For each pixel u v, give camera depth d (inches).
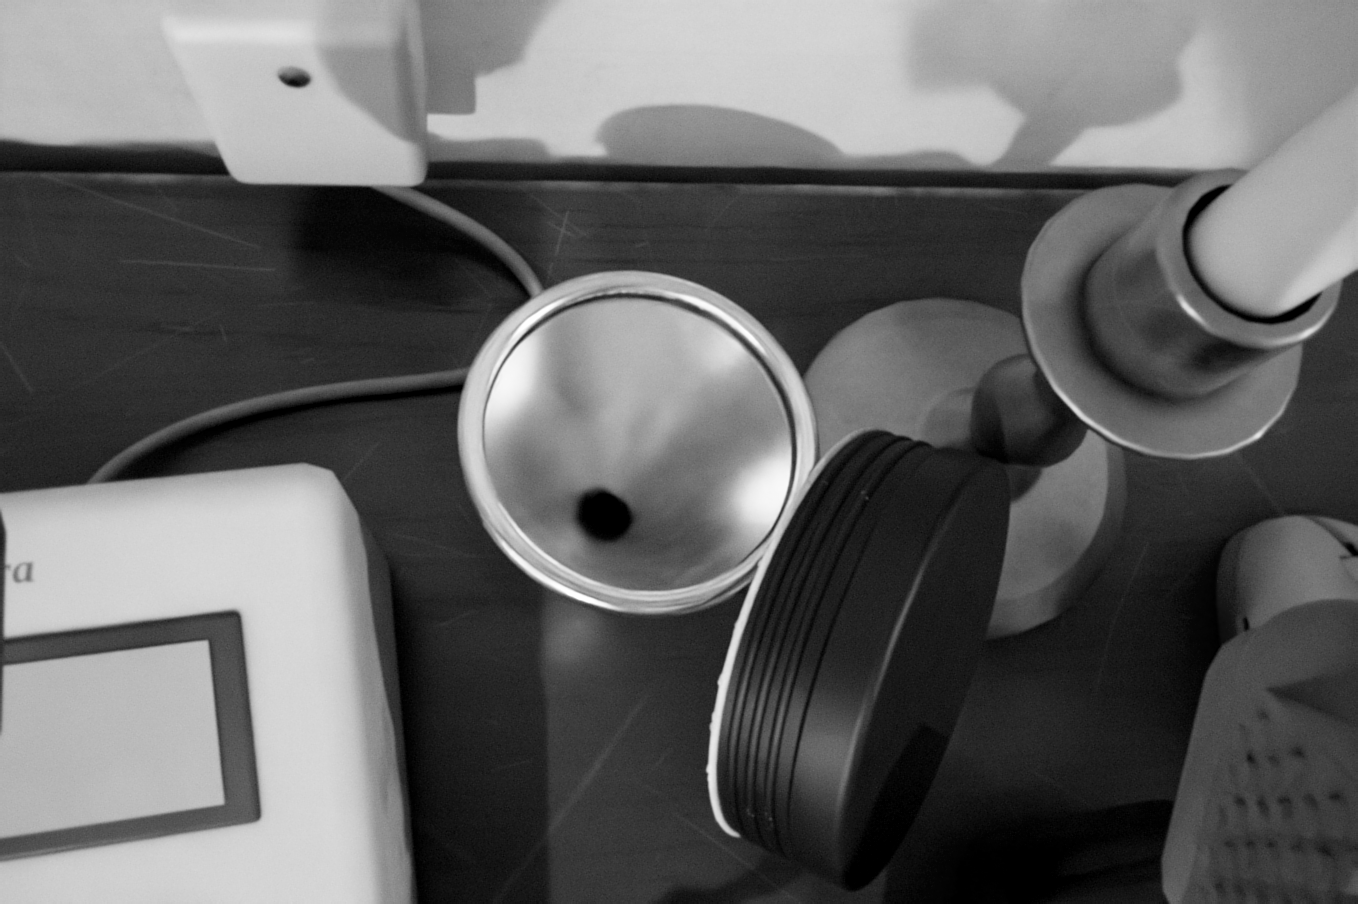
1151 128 12.27
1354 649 3.71
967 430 10.03
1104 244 7.62
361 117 8.70
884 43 10.49
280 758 6.82
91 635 6.64
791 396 8.33
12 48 9.79
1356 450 11.90
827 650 7.05
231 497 6.89
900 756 8.11
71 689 6.59
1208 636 11.07
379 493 10.29
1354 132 5.29
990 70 11.02
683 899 9.70
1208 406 7.39
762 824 7.76
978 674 10.63
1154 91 11.56
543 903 9.53
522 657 10.07
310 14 7.77
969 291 11.75
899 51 10.63
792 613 7.24
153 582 6.76
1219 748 4.06
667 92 11.05
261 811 6.79
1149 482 11.44
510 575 10.25
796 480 8.13
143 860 6.66
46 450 9.97
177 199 10.78
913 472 7.70
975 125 11.99
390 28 7.86
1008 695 10.62
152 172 11.88
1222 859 3.88
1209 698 4.14
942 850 10.13
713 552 8.34
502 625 10.12
